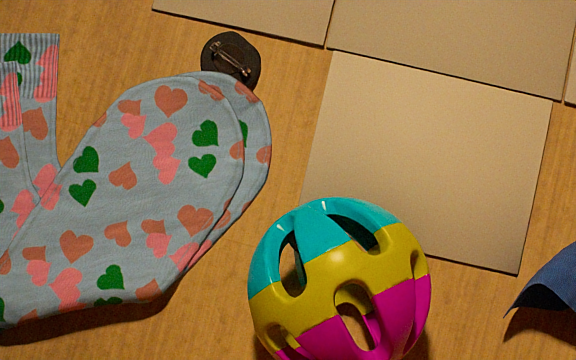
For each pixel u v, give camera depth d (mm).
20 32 684
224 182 668
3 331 661
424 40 682
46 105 676
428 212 668
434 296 665
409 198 669
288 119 678
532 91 678
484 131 674
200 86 672
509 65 680
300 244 592
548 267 644
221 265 667
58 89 680
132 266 655
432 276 666
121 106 674
